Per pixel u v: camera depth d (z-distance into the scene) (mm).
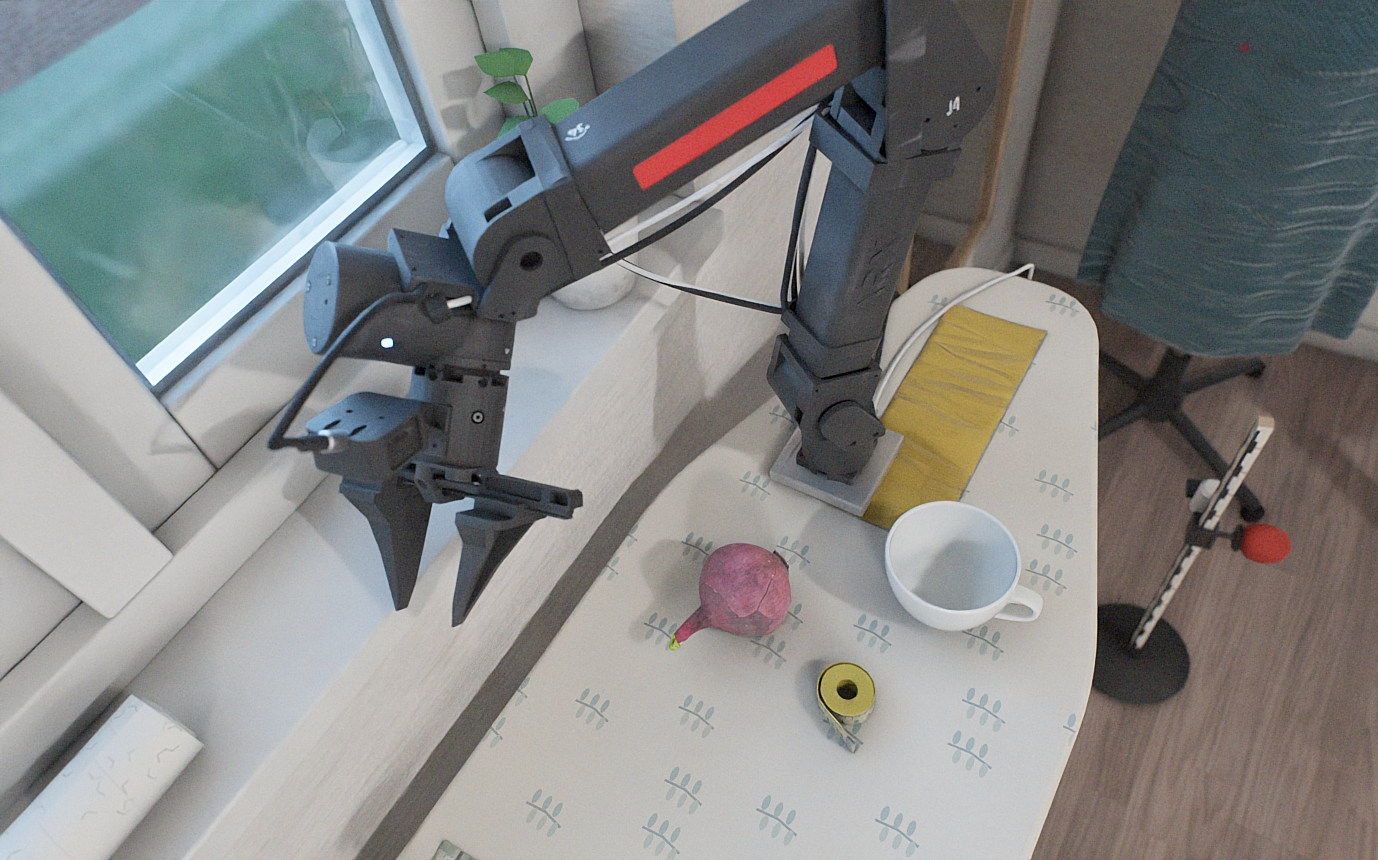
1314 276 1398
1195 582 1686
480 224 497
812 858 658
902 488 828
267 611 623
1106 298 1592
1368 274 1417
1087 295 2124
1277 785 1473
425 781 788
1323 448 1816
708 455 877
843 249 633
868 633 751
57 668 559
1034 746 684
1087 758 1530
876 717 711
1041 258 2167
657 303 767
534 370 725
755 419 896
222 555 629
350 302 500
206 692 593
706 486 856
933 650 737
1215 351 1539
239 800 552
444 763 804
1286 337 1496
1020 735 690
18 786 562
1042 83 1856
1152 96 1349
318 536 655
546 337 745
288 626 614
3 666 562
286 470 649
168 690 598
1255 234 1353
